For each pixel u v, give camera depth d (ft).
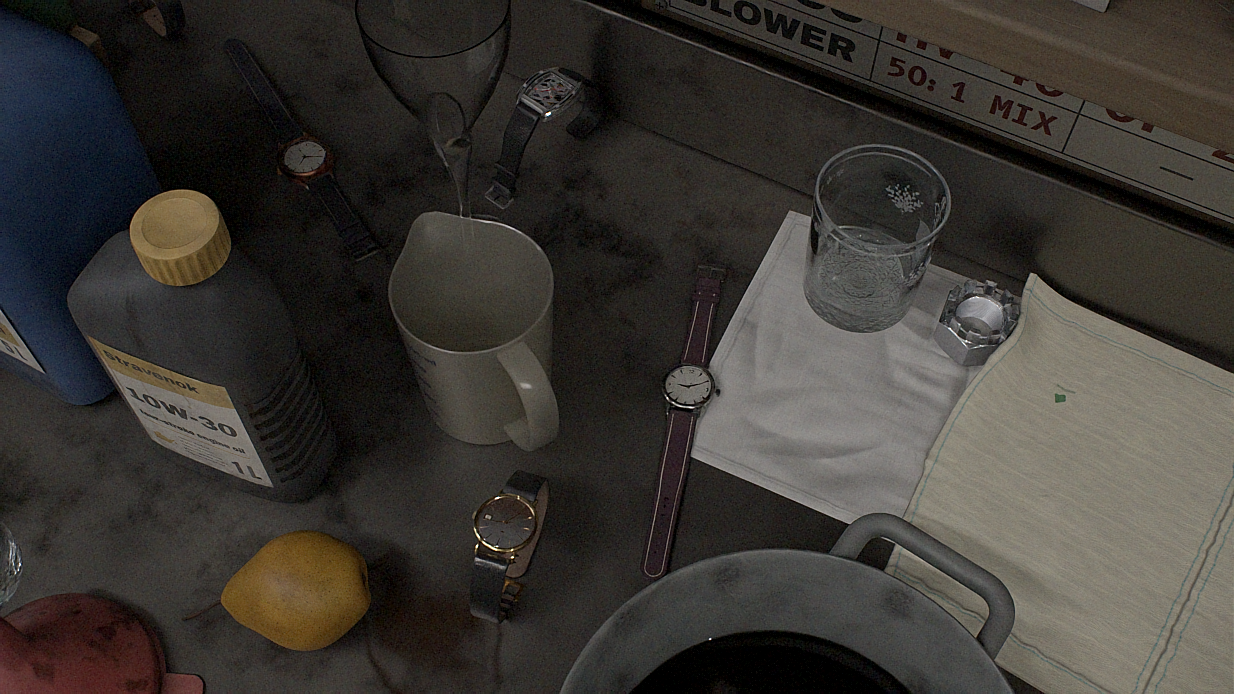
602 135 3.056
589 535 2.496
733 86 2.803
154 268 1.927
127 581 2.439
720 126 2.925
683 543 2.488
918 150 2.677
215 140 3.043
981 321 2.768
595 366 2.706
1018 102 2.493
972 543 2.468
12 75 2.134
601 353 2.723
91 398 2.605
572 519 2.514
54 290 2.346
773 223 2.915
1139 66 1.366
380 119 3.081
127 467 2.571
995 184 2.643
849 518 2.515
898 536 2.212
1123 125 2.412
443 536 2.493
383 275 2.831
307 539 2.285
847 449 2.598
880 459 2.586
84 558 2.464
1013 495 2.525
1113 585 2.416
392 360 2.711
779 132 2.844
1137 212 2.519
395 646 2.371
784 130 2.831
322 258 2.856
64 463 2.575
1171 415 2.617
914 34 1.475
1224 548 2.457
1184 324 2.681
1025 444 2.587
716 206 2.941
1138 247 2.581
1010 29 1.405
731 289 2.815
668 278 2.830
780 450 2.596
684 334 2.750
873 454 2.592
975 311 2.751
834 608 2.243
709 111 2.904
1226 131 1.367
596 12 2.837
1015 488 2.533
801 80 2.705
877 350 2.727
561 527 2.505
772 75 2.721
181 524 2.504
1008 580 2.428
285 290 2.808
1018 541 2.469
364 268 2.841
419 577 2.447
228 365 2.086
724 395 2.665
